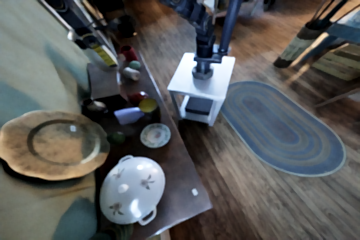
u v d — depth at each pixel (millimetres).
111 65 466
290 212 1051
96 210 513
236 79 1778
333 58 1606
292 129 1362
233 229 1019
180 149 588
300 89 1614
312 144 1278
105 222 483
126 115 575
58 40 820
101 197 413
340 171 1169
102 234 377
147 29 2595
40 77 552
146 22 2725
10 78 453
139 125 667
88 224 470
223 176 1186
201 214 1068
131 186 390
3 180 335
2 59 469
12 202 336
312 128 1356
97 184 559
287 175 1165
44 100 511
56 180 425
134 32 2486
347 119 1389
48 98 531
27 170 360
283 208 1062
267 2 2629
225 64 972
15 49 531
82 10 1624
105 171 565
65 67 734
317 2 2485
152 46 2310
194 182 518
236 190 1129
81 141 527
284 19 2369
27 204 354
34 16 752
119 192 361
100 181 548
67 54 823
